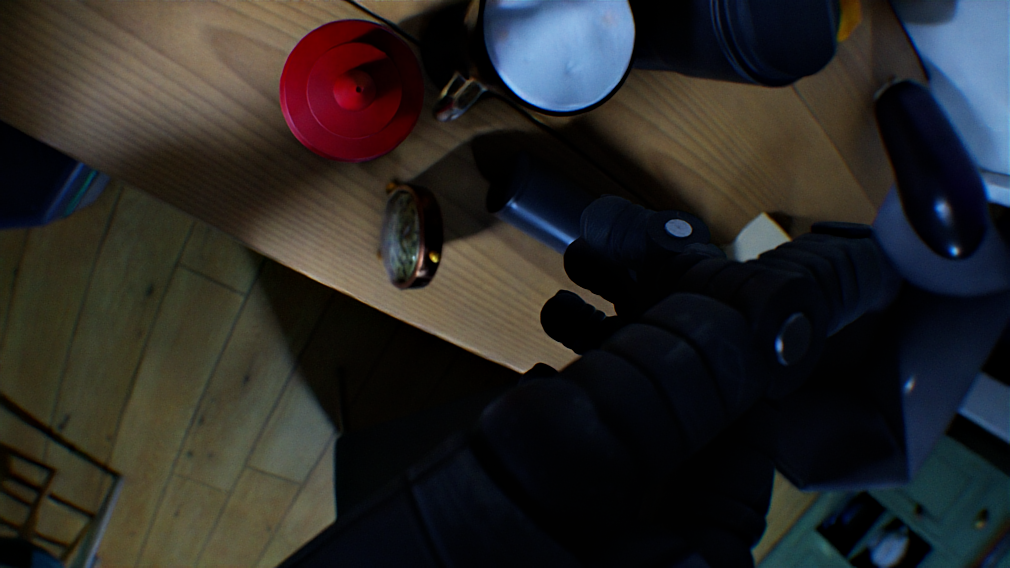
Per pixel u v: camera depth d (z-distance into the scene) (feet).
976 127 1.493
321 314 3.910
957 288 2.868
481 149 1.145
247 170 1.033
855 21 1.110
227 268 3.593
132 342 3.589
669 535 0.177
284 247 1.113
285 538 4.681
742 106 1.275
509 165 1.124
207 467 4.159
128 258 3.364
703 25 0.737
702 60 0.810
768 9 0.653
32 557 3.011
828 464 2.719
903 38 1.347
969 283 2.750
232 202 1.048
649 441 0.165
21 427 3.560
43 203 2.372
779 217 1.455
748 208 1.406
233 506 4.385
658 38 0.884
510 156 1.168
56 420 3.631
